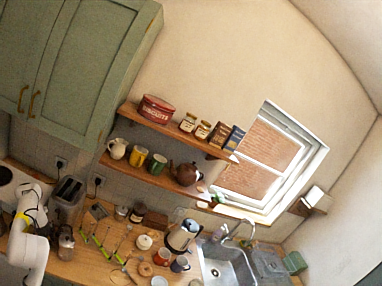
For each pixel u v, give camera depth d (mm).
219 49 882
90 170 1052
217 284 1127
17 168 902
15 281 584
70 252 651
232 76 949
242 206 1490
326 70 991
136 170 912
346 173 1367
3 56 477
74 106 617
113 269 760
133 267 830
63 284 667
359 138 1277
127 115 755
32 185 538
